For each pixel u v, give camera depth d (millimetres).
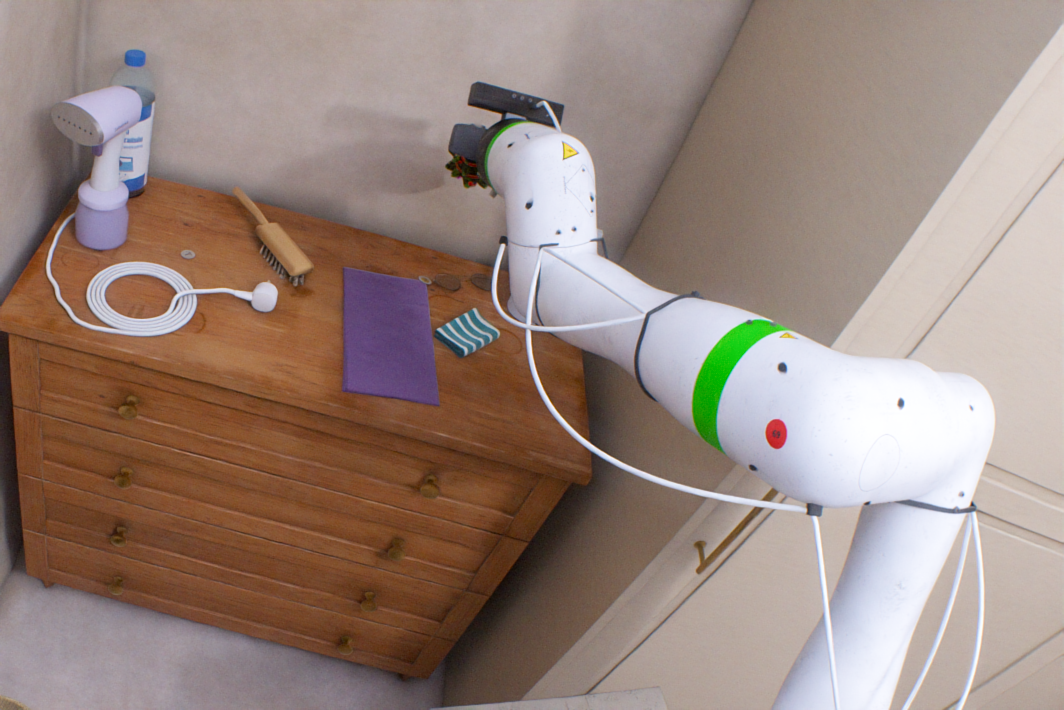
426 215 1526
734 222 1071
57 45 1285
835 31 847
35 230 1479
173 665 1881
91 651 1866
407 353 1354
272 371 1279
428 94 1347
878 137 747
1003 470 868
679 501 1074
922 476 587
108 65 1409
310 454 1381
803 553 1055
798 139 920
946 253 686
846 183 803
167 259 1402
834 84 844
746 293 1005
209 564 1666
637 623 1240
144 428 1400
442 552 1508
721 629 1218
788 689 801
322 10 1271
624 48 1208
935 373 601
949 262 691
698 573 1062
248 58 1358
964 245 673
